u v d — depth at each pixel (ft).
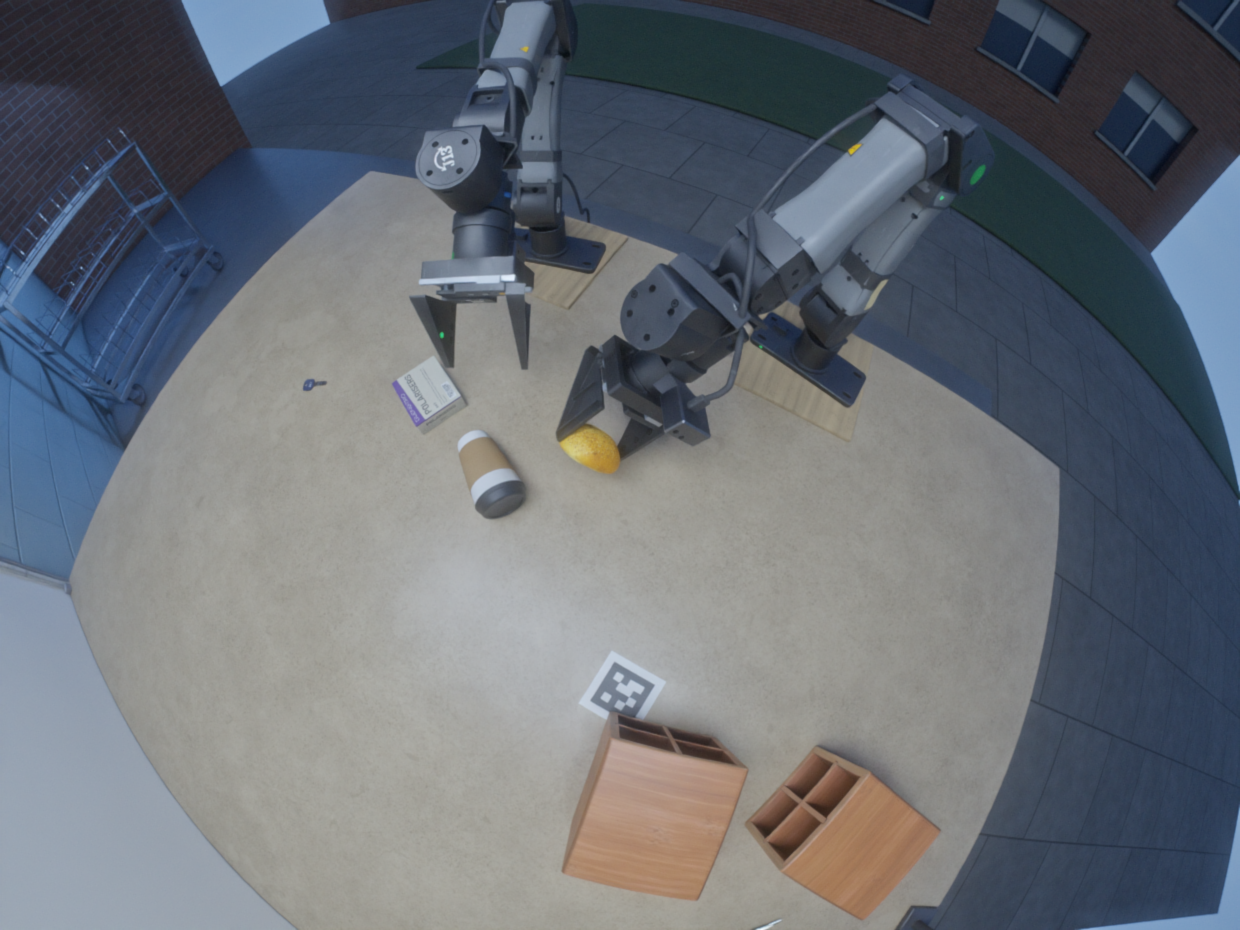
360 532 1.689
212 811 1.050
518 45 1.121
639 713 1.432
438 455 1.838
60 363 3.500
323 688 1.410
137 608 1.430
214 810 1.056
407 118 8.745
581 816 0.961
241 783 1.160
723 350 1.261
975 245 7.002
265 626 1.492
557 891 1.117
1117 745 2.793
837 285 1.489
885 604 1.577
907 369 2.064
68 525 1.913
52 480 1.985
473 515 1.732
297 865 1.026
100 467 3.183
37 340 2.924
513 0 1.111
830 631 1.543
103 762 0.765
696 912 1.068
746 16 14.985
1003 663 1.419
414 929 0.969
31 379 2.334
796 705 1.429
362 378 2.005
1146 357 6.109
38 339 2.975
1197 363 6.607
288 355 2.080
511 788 1.302
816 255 1.011
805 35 14.061
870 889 0.776
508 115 1.135
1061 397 5.431
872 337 5.067
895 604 1.575
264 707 1.341
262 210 6.580
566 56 1.476
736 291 1.185
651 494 1.777
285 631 1.493
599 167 7.273
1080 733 3.097
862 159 0.886
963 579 1.602
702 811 0.951
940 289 6.252
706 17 14.053
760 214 1.048
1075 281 6.895
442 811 1.243
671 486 1.791
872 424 1.921
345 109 9.655
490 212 1.205
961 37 10.184
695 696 1.457
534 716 1.422
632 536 1.706
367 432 1.882
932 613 1.548
